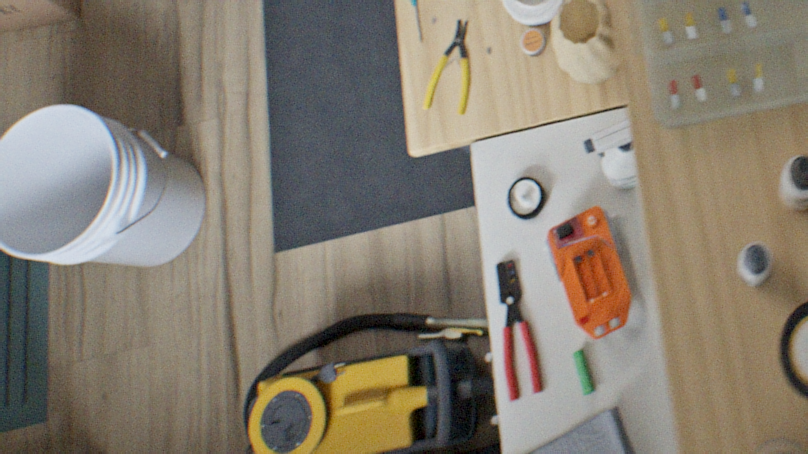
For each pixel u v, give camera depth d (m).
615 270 1.418
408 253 2.245
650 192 0.754
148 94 2.341
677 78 0.779
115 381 2.163
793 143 0.765
